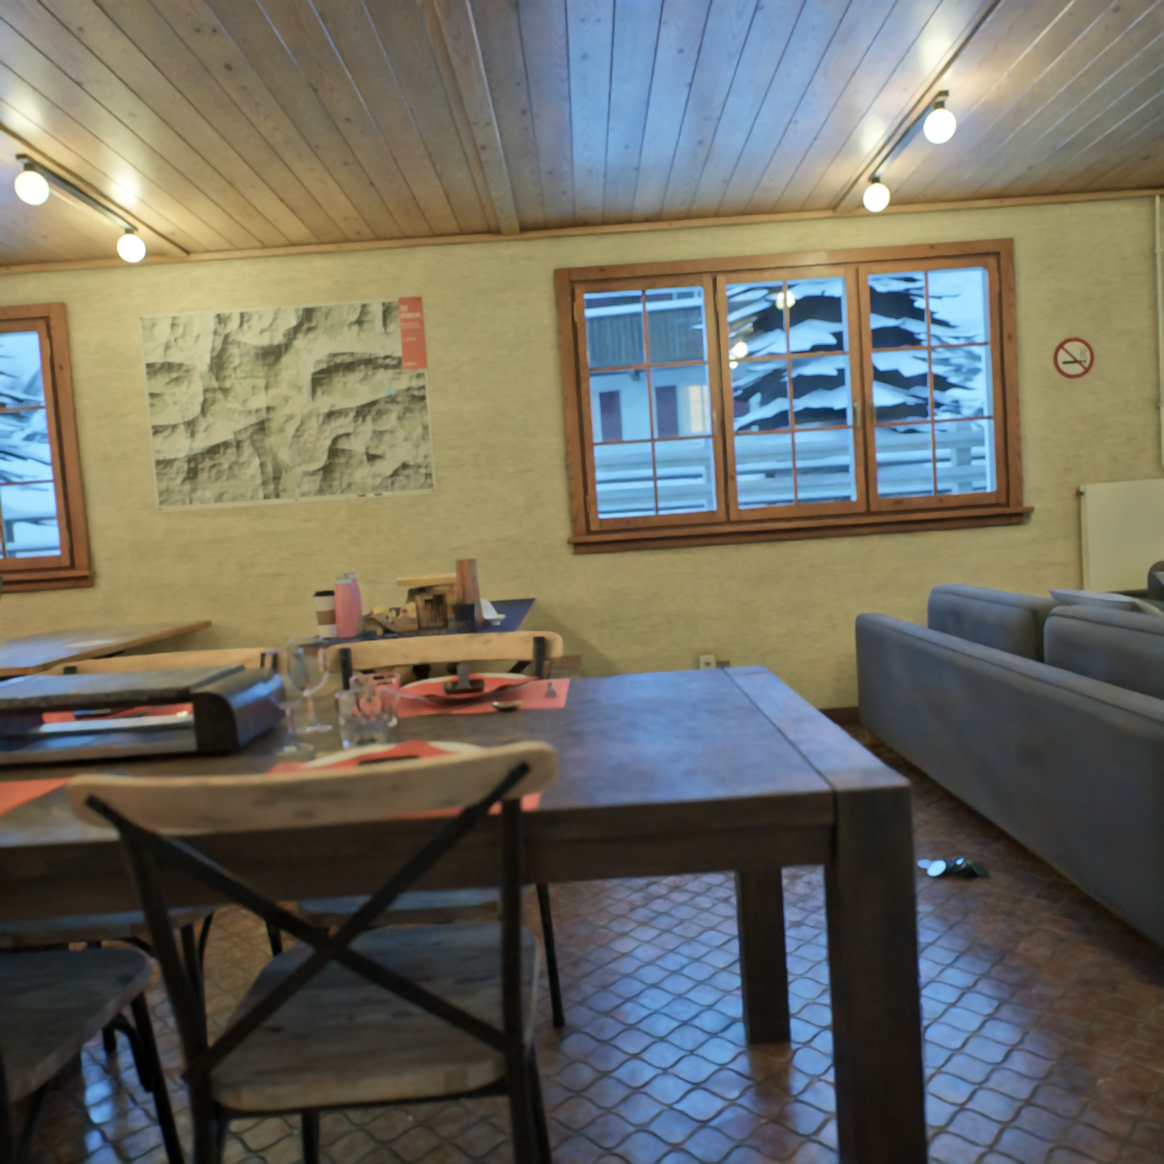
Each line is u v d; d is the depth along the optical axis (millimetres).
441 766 959
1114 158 4078
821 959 2273
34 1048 1215
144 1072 1462
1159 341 4571
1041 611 2931
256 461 4616
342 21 2590
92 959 1473
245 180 3669
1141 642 2330
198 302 4568
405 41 2718
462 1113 1766
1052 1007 1995
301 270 4560
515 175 3807
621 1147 1640
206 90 2928
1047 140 3817
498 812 1071
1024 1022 1944
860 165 3959
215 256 4515
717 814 1070
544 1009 2126
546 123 3334
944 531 4653
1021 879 2665
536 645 2004
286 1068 1129
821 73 3093
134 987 1388
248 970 2421
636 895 2737
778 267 4541
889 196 4380
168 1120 1501
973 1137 1604
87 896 1105
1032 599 3023
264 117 3139
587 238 4554
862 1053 1090
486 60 2859
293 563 4653
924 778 3702
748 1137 1645
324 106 3098
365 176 3711
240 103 3028
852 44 2913
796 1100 1739
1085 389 4610
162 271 4558
